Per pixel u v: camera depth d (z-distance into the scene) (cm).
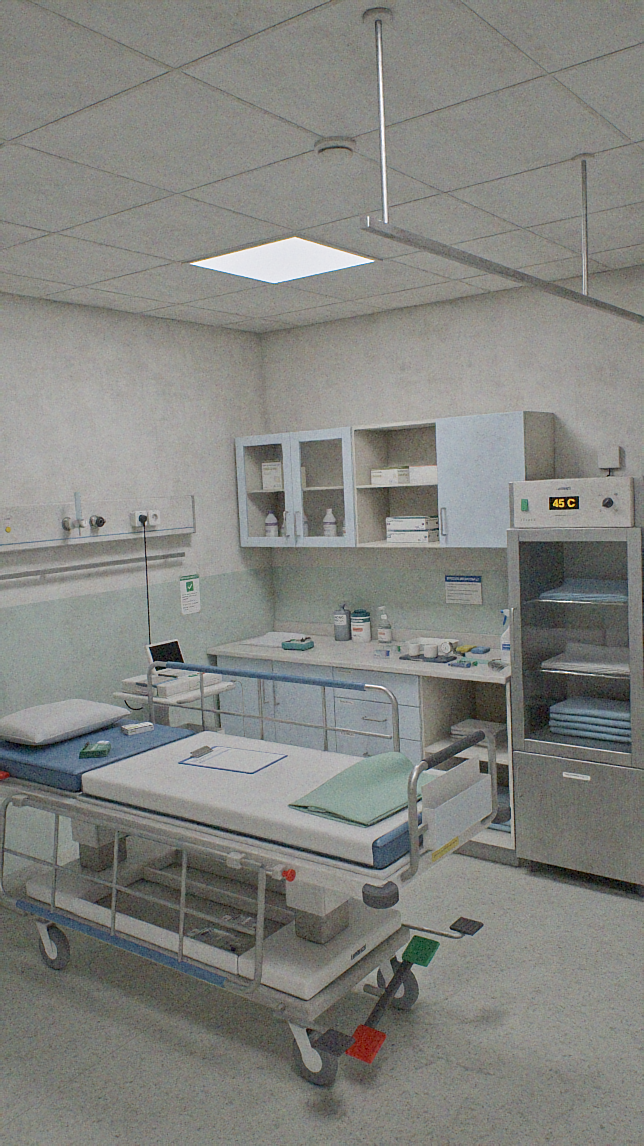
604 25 191.4
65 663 441.1
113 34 185.2
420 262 390.0
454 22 186.8
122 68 200.0
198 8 176.7
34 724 357.3
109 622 462.3
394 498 505.5
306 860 261.8
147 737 364.8
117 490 465.3
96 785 315.8
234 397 534.4
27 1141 260.1
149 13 177.8
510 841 423.6
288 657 481.9
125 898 349.7
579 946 350.9
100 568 457.3
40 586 429.1
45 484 430.6
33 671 426.7
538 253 384.6
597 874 392.2
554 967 336.9
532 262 400.3
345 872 252.5
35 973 350.2
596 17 187.9
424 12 182.3
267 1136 257.0
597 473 437.8
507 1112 262.2
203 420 514.1
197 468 510.8
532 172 281.3
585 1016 306.1
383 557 514.7
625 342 424.3
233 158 257.0
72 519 426.8
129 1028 311.4
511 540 401.0
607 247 380.4
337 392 522.7
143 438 478.8
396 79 211.7
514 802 417.5
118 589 466.7
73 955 362.2
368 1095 271.9
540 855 407.2
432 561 496.1
